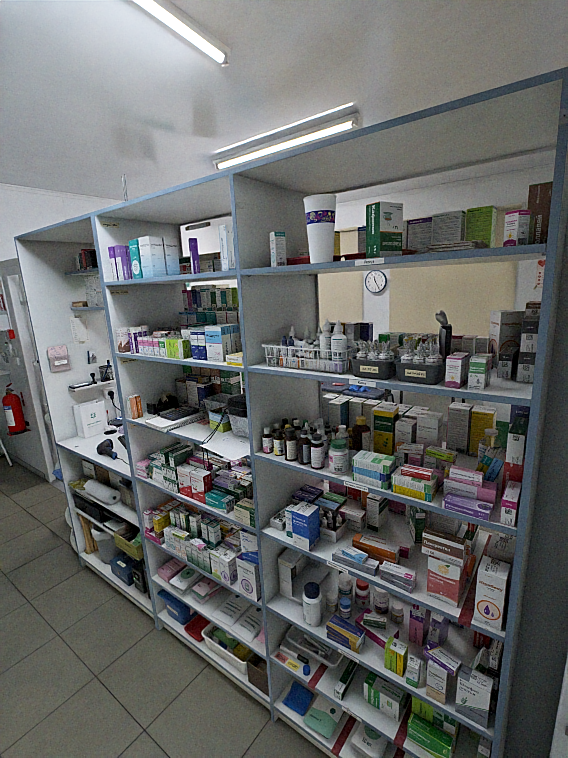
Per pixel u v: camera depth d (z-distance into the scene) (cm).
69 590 237.5
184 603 182.9
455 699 108.9
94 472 240.4
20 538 291.6
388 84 197.6
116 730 159.2
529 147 99.3
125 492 213.9
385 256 92.2
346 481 109.8
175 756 149.2
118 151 271.7
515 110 76.4
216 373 185.1
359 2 137.9
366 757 135.2
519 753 128.2
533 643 117.6
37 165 290.6
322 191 136.8
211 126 238.4
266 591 145.0
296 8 139.4
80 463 249.5
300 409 150.7
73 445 230.2
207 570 164.8
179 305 195.4
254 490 134.5
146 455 188.9
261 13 141.1
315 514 126.1
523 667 121.1
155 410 181.5
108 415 261.5
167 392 187.8
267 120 233.9
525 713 124.0
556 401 100.5
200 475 155.2
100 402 247.2
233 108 215.8
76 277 235.7
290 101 211.0
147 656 191.7
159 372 190.0
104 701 171.0
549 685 117.4
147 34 149.3
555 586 110.3
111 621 213.4
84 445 229.4
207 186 122.3
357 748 136.4
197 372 193.5
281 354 123.7
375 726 124.9
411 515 129.2
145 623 211.1
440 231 109.6
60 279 228.6
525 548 91.8
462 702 103.8
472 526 120.8
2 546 283.0
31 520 314.8
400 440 120.4
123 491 215.2
